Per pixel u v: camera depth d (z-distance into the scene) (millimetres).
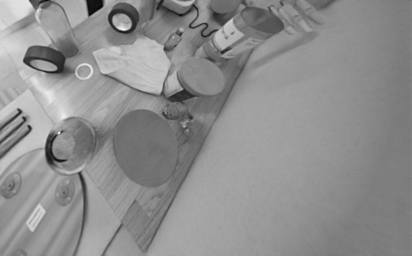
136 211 270
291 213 141
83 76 424
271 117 235
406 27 171
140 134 243
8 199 379
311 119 185
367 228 104
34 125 498
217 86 265
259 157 205
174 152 228
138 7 518
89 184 411
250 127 256
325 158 148
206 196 230
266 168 187
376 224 103
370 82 162
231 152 251
